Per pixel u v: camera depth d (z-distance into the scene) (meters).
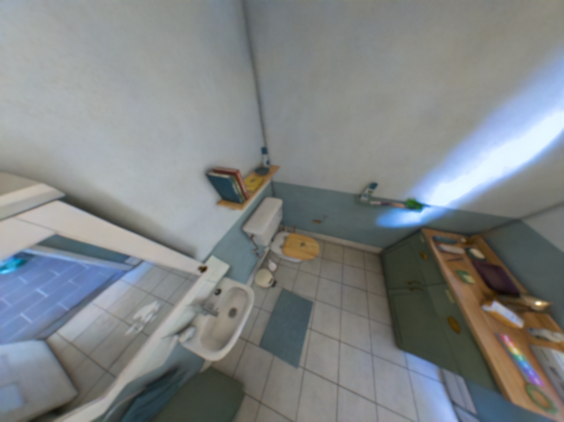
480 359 0.674
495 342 0.675
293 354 1.177
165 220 0.490
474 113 0.604
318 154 0.985
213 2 0.448
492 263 0.970
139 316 0.369
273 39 0.606
